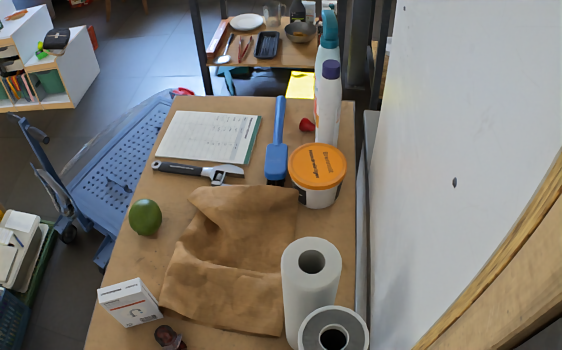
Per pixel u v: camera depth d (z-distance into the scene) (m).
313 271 0.433
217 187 0.715
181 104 0.939
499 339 0.157
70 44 2.216
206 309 0.605
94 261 1.536
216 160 0.809
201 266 0.623
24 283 1.516
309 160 0.702
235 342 0.574
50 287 1.571
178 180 0.784
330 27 0.679
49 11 3.383
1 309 1.268
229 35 2.298
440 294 0.270
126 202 1.661
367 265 0.682
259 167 0.799
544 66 0.133
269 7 3.173
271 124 0.879
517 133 0.166
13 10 2.187
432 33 0.321
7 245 1.528
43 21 2.217
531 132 0.150
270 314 0.584
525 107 0.156
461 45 0.246
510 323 0.149
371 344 0.546
